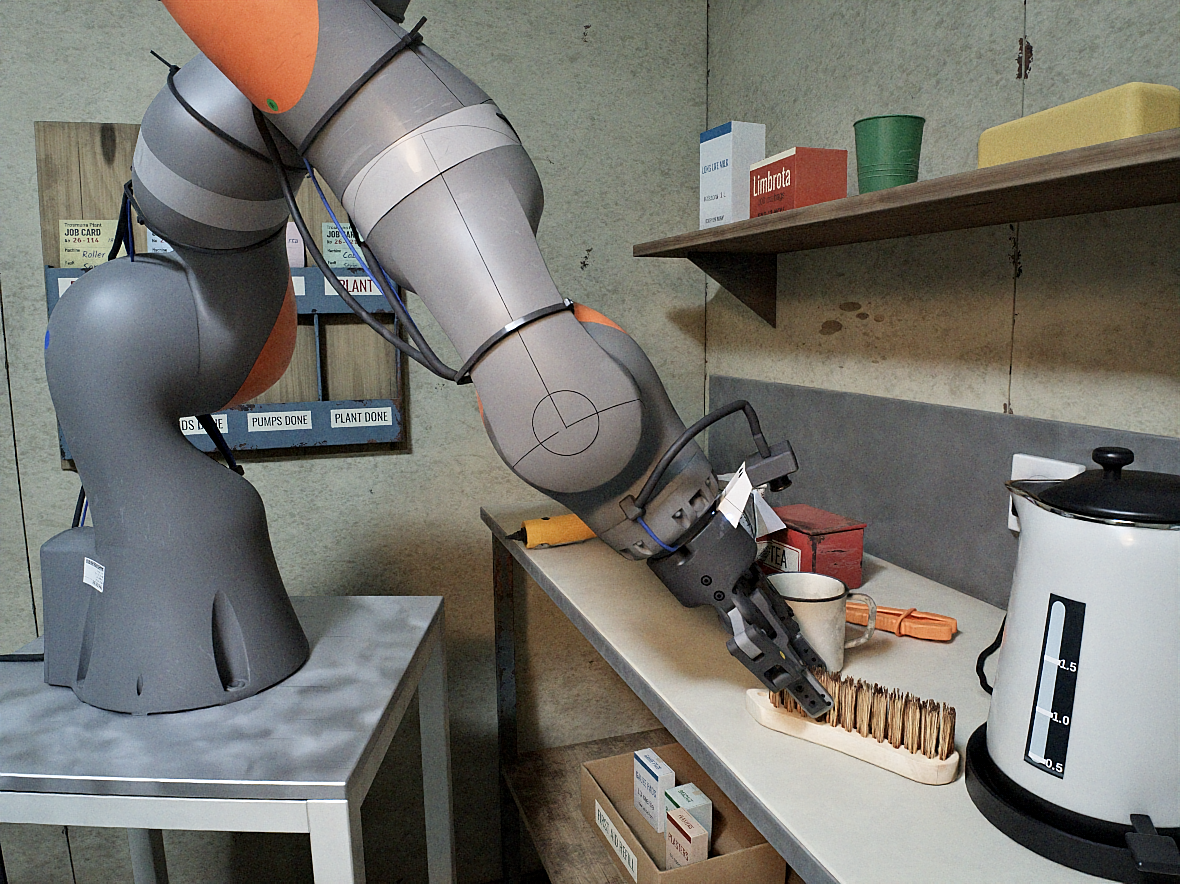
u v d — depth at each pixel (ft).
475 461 4.900
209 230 2.214
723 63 4.847
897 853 1.615
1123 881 1.486
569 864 3.955
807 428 4.147
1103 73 2.515
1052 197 2.232
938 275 3.287
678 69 4.985
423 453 4.791
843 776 1.905
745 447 4.759
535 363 1.701
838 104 3.831
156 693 2.522
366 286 4.449
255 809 2.171
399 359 4.571
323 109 1.736
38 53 3.878
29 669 2.832
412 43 1.777
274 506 4.554
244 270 2.391
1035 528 1.659
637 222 5.031
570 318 1.729
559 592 3.274
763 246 3.879
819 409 4.039
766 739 2.085
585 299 4.989
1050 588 1.601
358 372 4.589
